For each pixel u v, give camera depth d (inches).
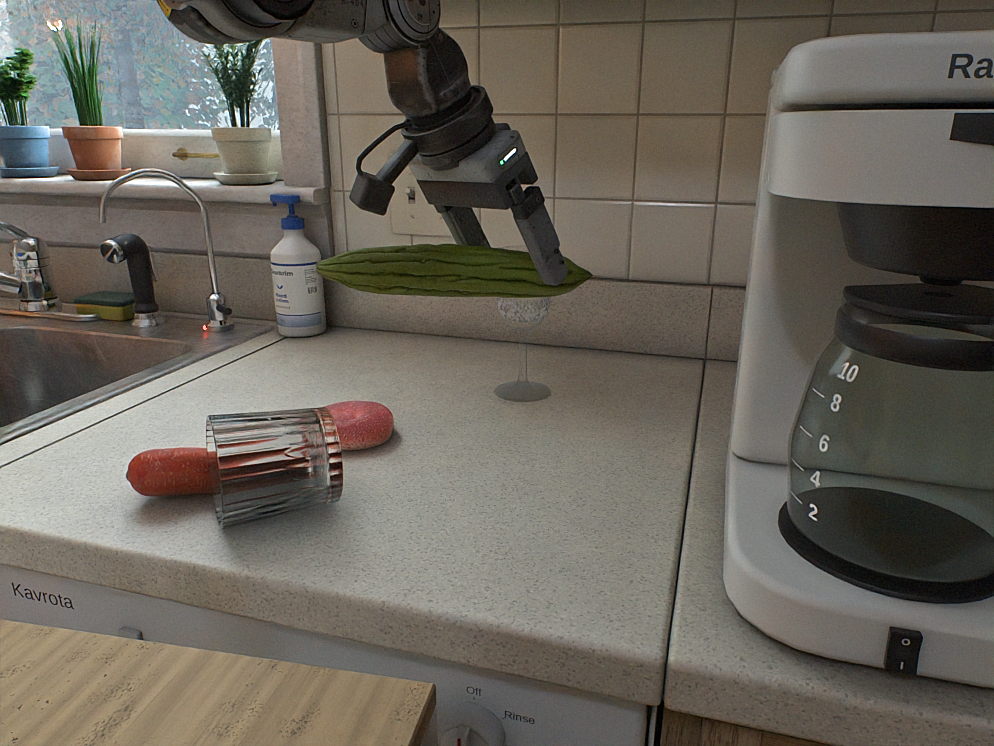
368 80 39.80
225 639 22.23
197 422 29.94
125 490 24.26
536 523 22.40
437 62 16.05
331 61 40.07
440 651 18.45
